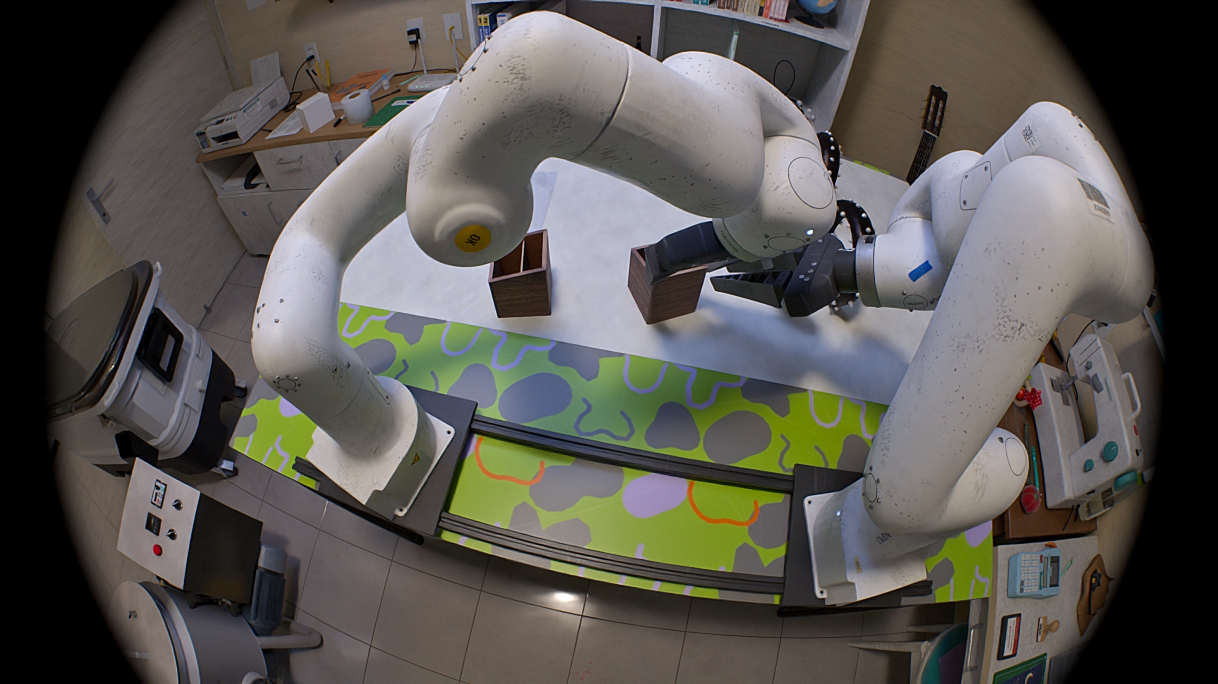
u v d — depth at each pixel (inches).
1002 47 30.09
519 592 48.29
